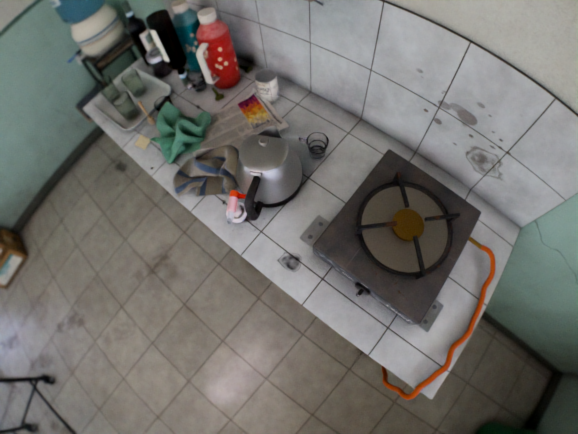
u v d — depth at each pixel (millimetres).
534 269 801
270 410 1278
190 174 796
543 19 306
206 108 910
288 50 807
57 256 1614
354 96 799
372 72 679
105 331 1435
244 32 853
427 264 614
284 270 707
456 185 770
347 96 819
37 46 1120
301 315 1447
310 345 1391
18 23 918
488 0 353
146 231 1649
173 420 1259
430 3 436
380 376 1316
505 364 1274
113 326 1446
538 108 436
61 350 1386
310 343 1394
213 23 713
